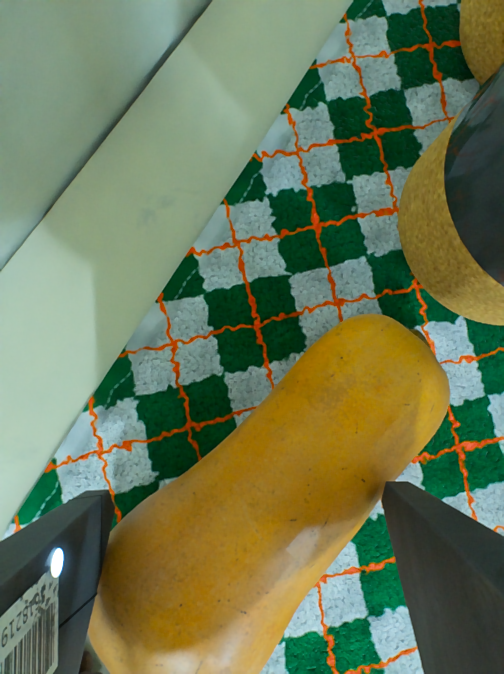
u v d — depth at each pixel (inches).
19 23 5.01
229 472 5.35
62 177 7.46
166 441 7.01
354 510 5.41
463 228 5.48
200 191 7.60
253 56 7.90
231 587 4.85
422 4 8.05
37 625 3.63
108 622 4.79
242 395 7.17
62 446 6.91
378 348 5.64
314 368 5.76
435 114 7.87
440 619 3.92
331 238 7.52
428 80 7.92
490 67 7.35
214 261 7.34
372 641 6.98
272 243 7.44
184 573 4.81
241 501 5.13
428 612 4.19
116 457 6.95
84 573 4.64
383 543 7.12
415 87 7.89
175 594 4.72
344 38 7.88
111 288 7.33
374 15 7.96
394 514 5.13
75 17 5.65
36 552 3.70
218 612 4.74
